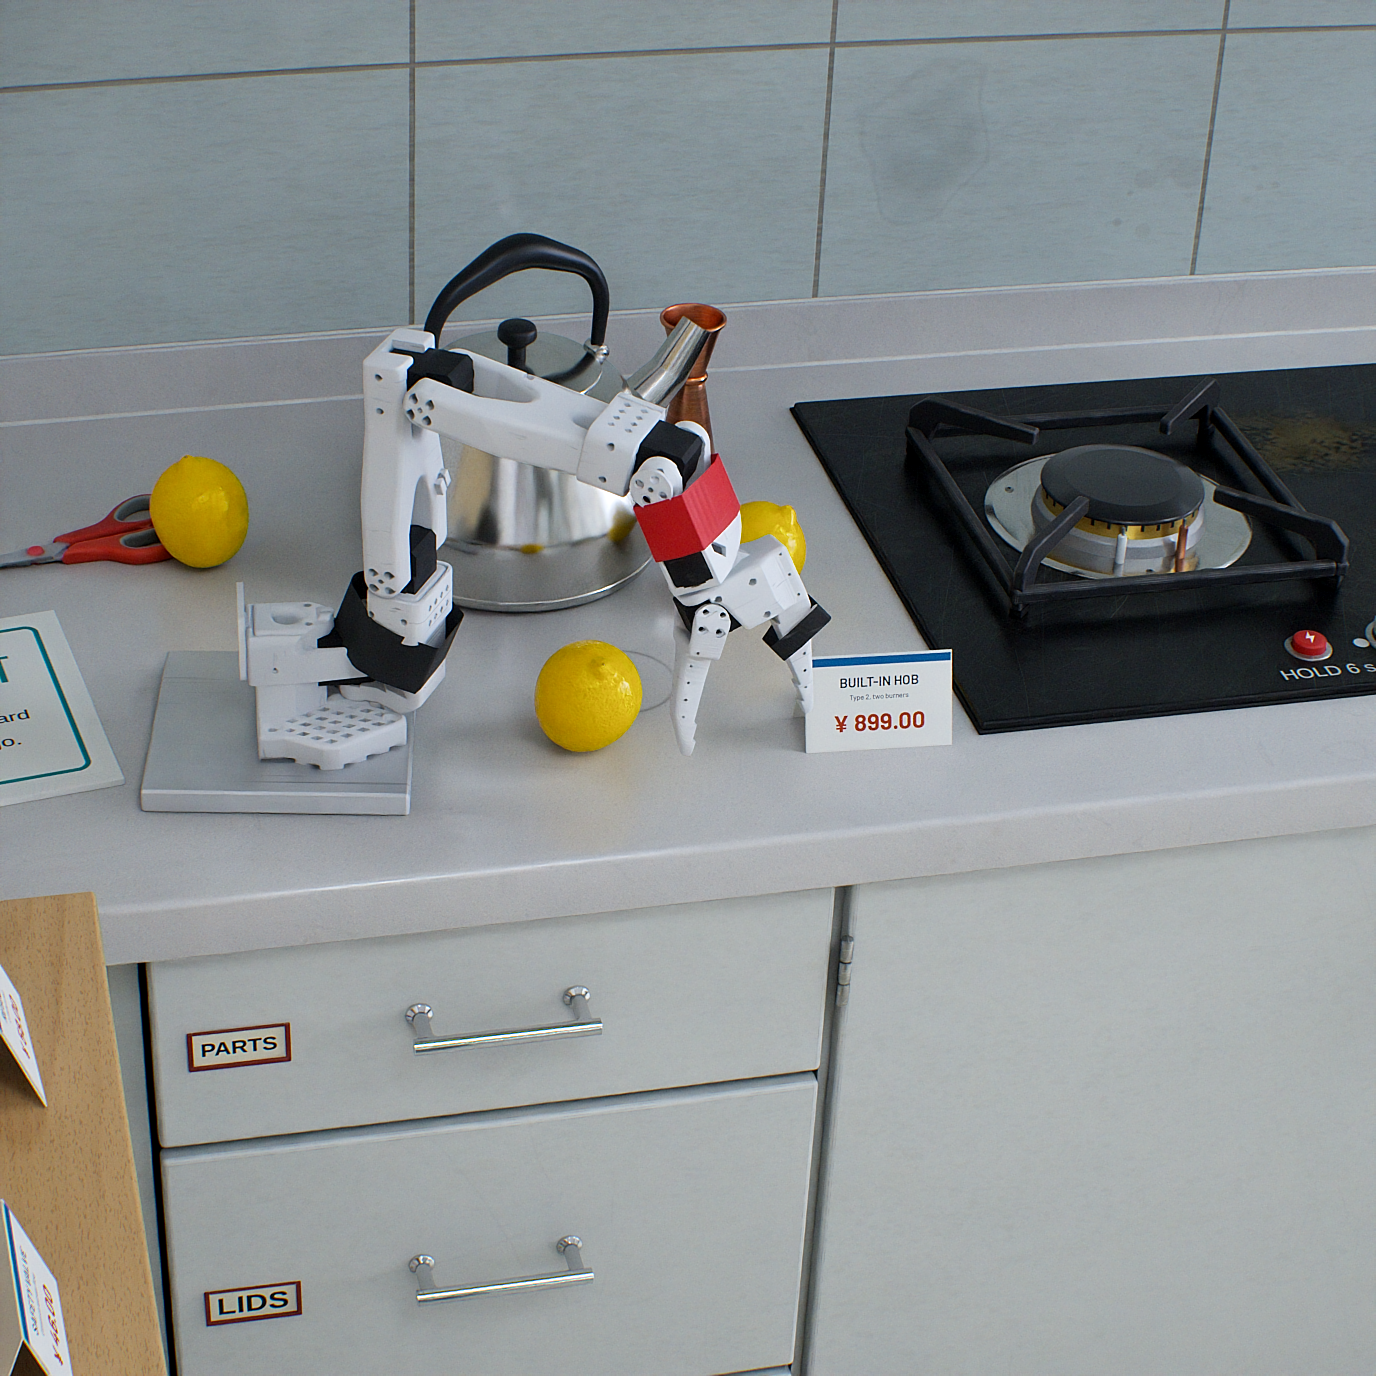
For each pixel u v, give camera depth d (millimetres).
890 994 1875
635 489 1640
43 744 1806
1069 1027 1927
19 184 2065
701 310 2104
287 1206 1850
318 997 1771
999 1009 1904
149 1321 1374
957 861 1809
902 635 1964
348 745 1776
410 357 1677
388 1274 1900
